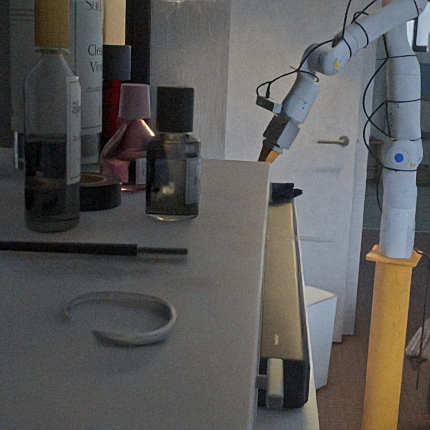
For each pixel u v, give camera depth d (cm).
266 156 195.4
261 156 195.9
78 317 34.9
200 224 53.5
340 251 357.7
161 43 97.1
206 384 28.7
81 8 66.6
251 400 27.7
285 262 140.2
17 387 27.8
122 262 43.7
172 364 30.4
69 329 33.5
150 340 32.1
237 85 347.4
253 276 42.2
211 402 27.3
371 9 348.9
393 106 209.7
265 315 112.6
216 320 35.3
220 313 36.3
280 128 192.4
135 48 89.3
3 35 121.9
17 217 53.1
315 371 314.4
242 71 346.0
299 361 97.3
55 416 25.8
